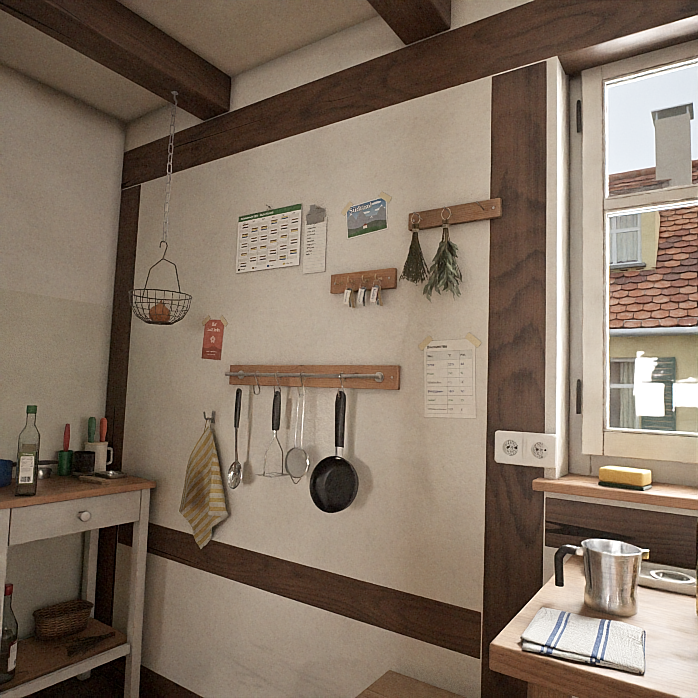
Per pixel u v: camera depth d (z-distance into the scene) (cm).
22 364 207.1
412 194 156.8
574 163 144.7
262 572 176.7
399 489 151.2
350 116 172.0
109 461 227.6
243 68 200.3
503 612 132.1
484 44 147.7
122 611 216.9
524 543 130.7
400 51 163.2
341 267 169.1
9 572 201.8
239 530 184.2
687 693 62.6
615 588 85.8
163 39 180.1
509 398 135.8
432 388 148.0
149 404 217.8
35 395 211.0
